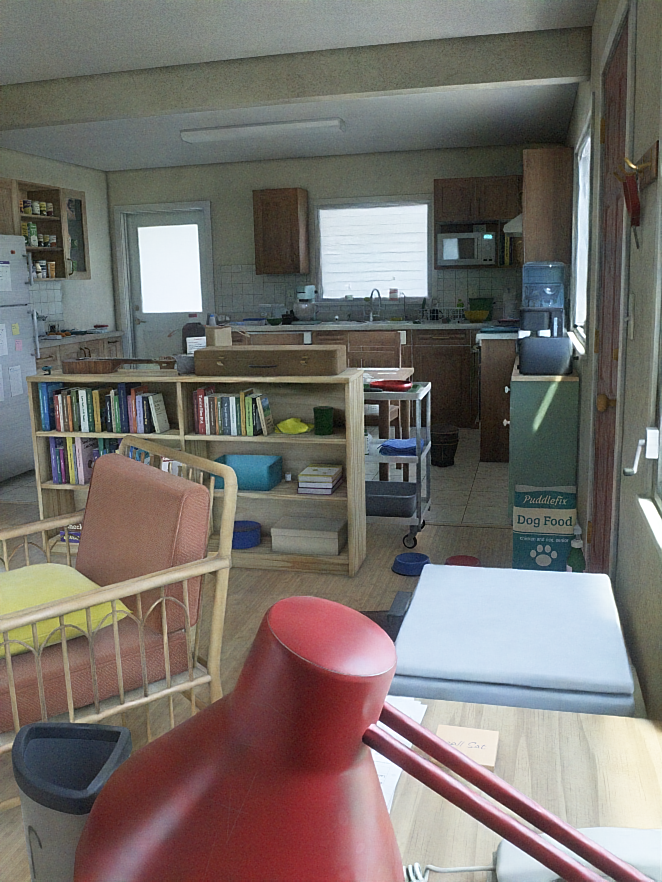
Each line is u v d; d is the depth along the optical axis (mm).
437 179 6801
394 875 307
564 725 1026
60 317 7220
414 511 4065
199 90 4142
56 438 3888
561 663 1126
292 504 3903
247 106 4188
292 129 5724
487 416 5691
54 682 1886
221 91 4115
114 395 3754
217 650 2099
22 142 6189
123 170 7884
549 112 5611
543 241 5373
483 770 300
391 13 3422
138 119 5496
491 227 7127
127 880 277
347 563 3591
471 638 1214
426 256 7340
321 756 279
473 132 6355
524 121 5931
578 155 4747
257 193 7267
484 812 281
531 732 1013
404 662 1145
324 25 3566
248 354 3541
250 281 7773
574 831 296
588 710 1082
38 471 3895
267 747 280
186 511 2049
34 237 6346
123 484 2306
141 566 2150
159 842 279
